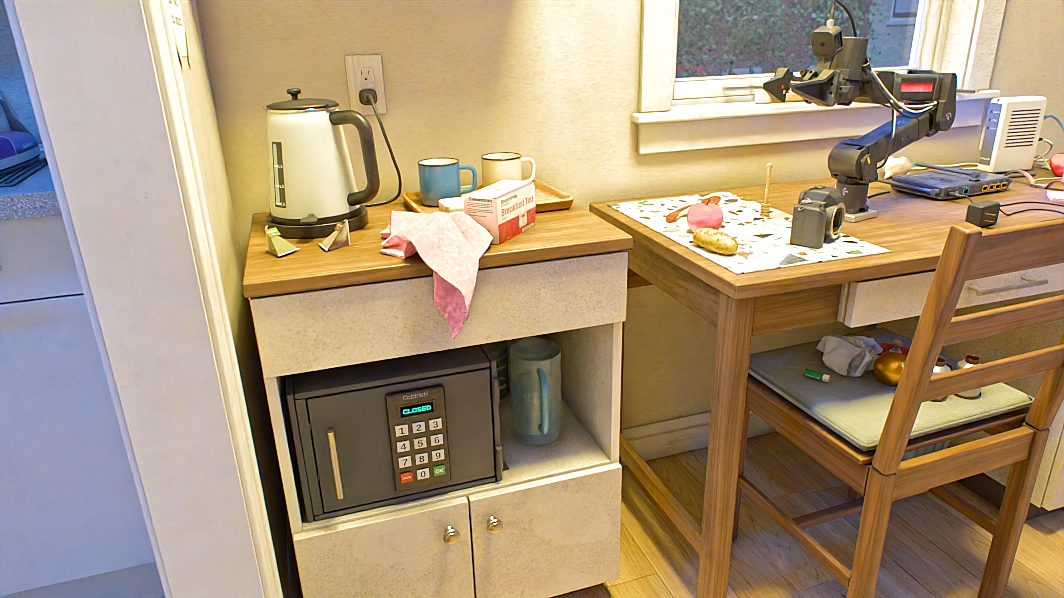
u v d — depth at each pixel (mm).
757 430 2052
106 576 1459
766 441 2036
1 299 1170
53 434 1268
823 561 1342
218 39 1301
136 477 921
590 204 1622
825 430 1272
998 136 1732
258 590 1029
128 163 792
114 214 805
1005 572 1398
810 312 1218
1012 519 1354
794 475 1884
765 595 1493
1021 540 1632
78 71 748
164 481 929
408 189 1506
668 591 1510
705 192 1695
